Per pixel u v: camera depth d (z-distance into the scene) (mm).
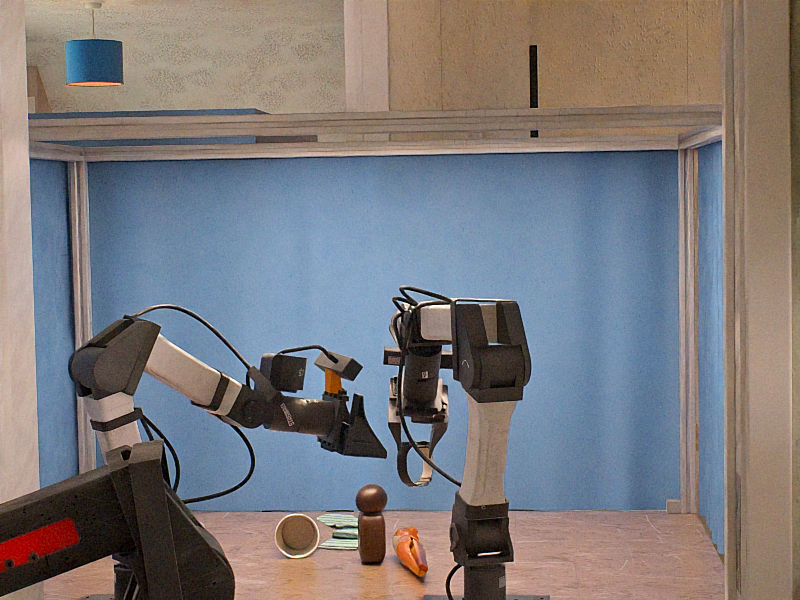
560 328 3359
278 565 2912
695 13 4357
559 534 3138
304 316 3400
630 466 3360
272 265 3401
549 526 3217
